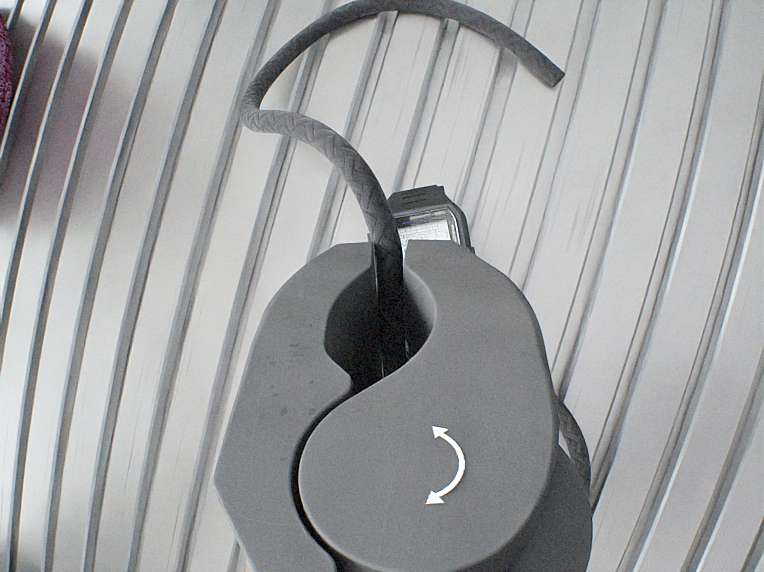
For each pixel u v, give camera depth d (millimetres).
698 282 254
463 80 273
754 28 244
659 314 258
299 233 290
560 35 264
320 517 86
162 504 309
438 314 129
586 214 263
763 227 247
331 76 286
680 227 259
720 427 252
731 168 249
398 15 279
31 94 323
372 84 294
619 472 262
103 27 312
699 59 251
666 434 257
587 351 264
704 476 254
